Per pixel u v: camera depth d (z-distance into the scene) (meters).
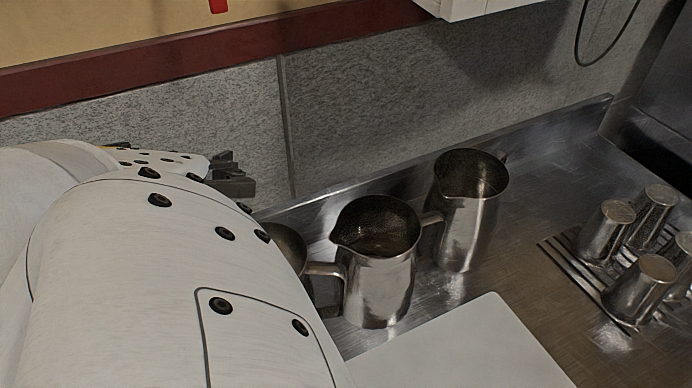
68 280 0.086
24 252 0.119
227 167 0.358
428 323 0.715
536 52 0.813
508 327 0.711
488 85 0.812
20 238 0.163
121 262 0.093
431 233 0.751
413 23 0.645
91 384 0.069
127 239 0.100
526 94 0.881
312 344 0.104
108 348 0.074
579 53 0.874
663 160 0.994
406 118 0.770
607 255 0.776
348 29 0.601
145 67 0.513
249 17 0.540
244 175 0.346
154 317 0.082
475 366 0.667
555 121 0.948
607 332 0.709
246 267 0.114
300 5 0.560
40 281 0.088
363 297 0.647
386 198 0.667
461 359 0.674
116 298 0.083
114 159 0.246
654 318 0.730
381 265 0.599
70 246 0.095
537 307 0.738
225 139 0.631
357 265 0.615
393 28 0.636
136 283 0.088
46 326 0.076
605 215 0.740
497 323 0.716
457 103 0.805
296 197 0.775
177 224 0.114
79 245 0.096
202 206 0.130
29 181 0.181
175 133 0.589
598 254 0.779
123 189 0.120
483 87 0.809
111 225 0.103
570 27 0.812
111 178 0.126
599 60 0.920
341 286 0.668
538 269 0.791
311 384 0.091
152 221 0.110
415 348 0.686
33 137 0.511
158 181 0.132
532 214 0.881
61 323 0.077
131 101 0.536
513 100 0.875
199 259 0.105
